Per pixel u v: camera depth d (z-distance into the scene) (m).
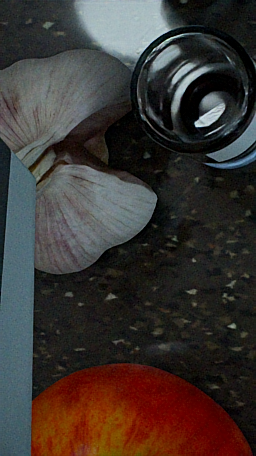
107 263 0.269
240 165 0.257
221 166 0.255
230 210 0.260
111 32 0.270
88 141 0.264
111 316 0.268
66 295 0.272
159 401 0.217
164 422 0.213
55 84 0.234
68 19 0.273
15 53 0.277
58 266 0.246
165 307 0.265
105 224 0.238
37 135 0.233
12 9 0.278
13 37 0.278
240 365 0.259
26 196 0.069
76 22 0.273
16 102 0.236
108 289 0.269
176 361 0.263
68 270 0.249
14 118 0.236
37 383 0.274
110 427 0.209
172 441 0.210
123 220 0.239
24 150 0.223
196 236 0.263
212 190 0.262
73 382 0.226
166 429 0.212
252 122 0.217
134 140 0.268
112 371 0.228
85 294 0.270
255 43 0.260
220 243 0.261
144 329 0.266
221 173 0.261
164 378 0.228
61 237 0.238
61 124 0.231
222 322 0.260
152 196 0.245
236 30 0.261
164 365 0.264
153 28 0.267
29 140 0.234
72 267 0.248
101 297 0.269
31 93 0.234
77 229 0.238
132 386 0.220
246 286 0.259
